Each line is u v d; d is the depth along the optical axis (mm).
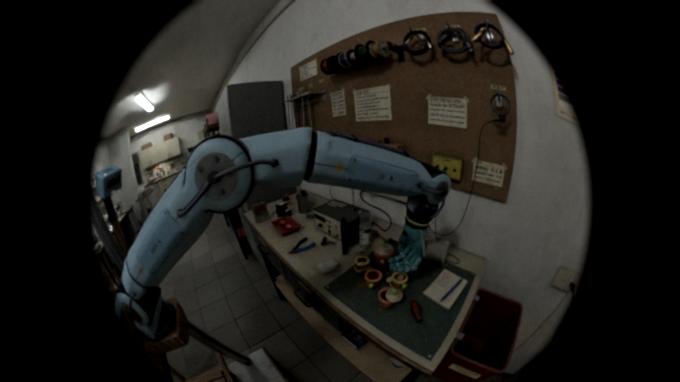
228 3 629
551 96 212
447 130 564
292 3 795
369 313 479
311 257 738
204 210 203
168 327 241
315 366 948
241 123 1113
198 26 746
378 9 503
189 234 209
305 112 1057
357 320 463
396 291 464
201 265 1910
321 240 843
